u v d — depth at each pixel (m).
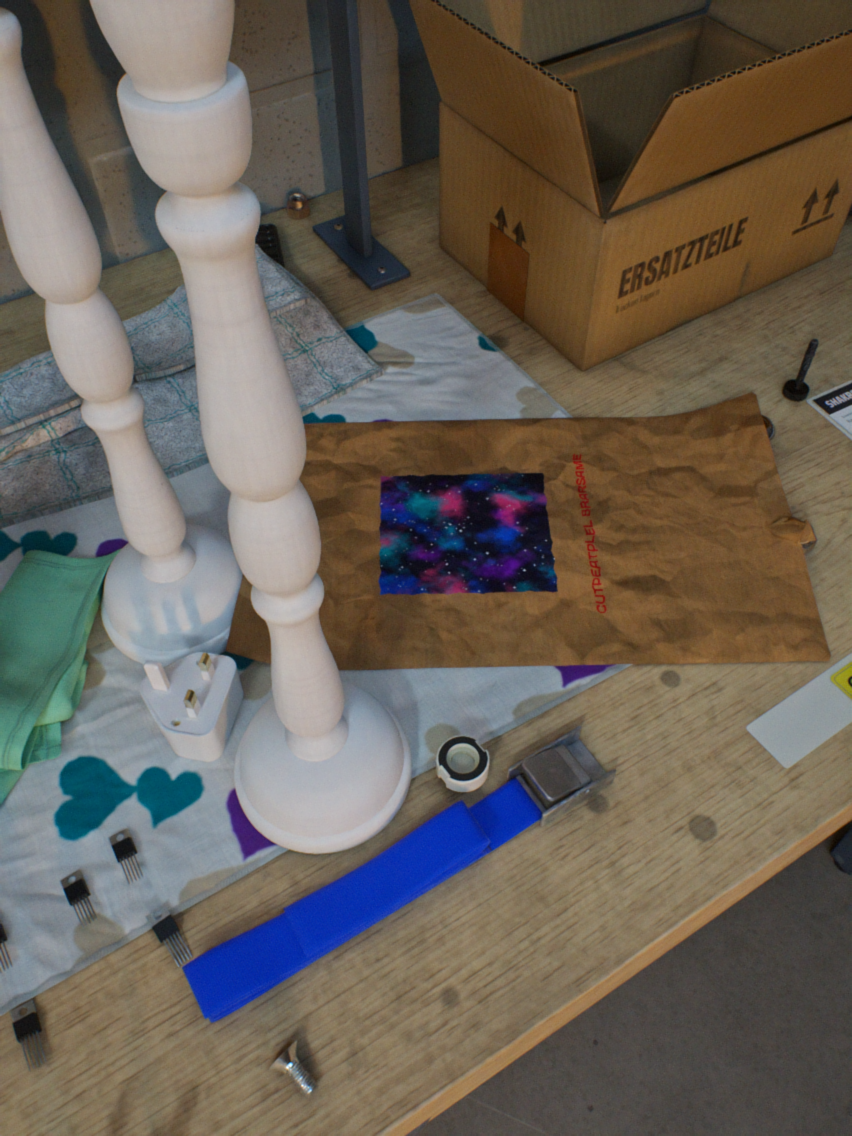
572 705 0.526
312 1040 0.424
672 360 0.702
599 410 0.670
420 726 0.518
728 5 0.759
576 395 0.680
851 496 0.618
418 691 0.532
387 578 0.579
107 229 0.764
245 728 0.519
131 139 0.225
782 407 0.670
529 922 0.454
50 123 0.685
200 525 0.608
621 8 0.737
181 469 0.633
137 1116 0.407
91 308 0.394
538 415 0.667
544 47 0.717
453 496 0.619
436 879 0.460
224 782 0.499
